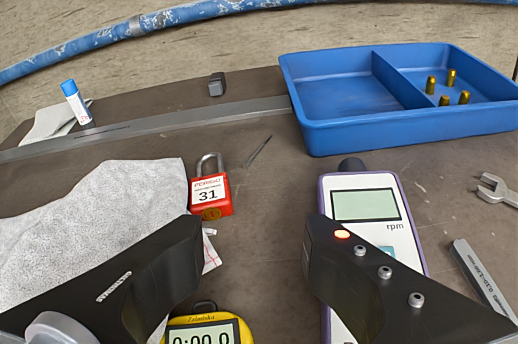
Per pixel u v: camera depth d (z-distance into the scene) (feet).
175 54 1.694
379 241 0.540
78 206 0.663
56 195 1.058
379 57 1.208
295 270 0.650
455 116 0.796
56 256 0.552
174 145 1.168
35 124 1.716
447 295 0.189
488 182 0.690
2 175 1.313
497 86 0.919
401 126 0.833
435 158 0.832
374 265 0.250
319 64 1.341
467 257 0.527
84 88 1.852
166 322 0.511
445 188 0.730
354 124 0.831
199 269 0.359
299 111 0.887
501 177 0.700
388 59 1.300
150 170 0.844
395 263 0.248
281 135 1.084
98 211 0.678
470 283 0.501
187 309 0.616
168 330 0.524
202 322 0.530
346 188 0.671
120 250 0.600
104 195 0.722
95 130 1.390
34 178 1.204
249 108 1.238
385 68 1.169
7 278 0.473
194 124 1.248
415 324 0.166
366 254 0.271
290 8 1.479
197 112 1.300
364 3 1.416
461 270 0.534
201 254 0.377
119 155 1.195
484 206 0.644
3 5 1.382
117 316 0.186
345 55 1.305
